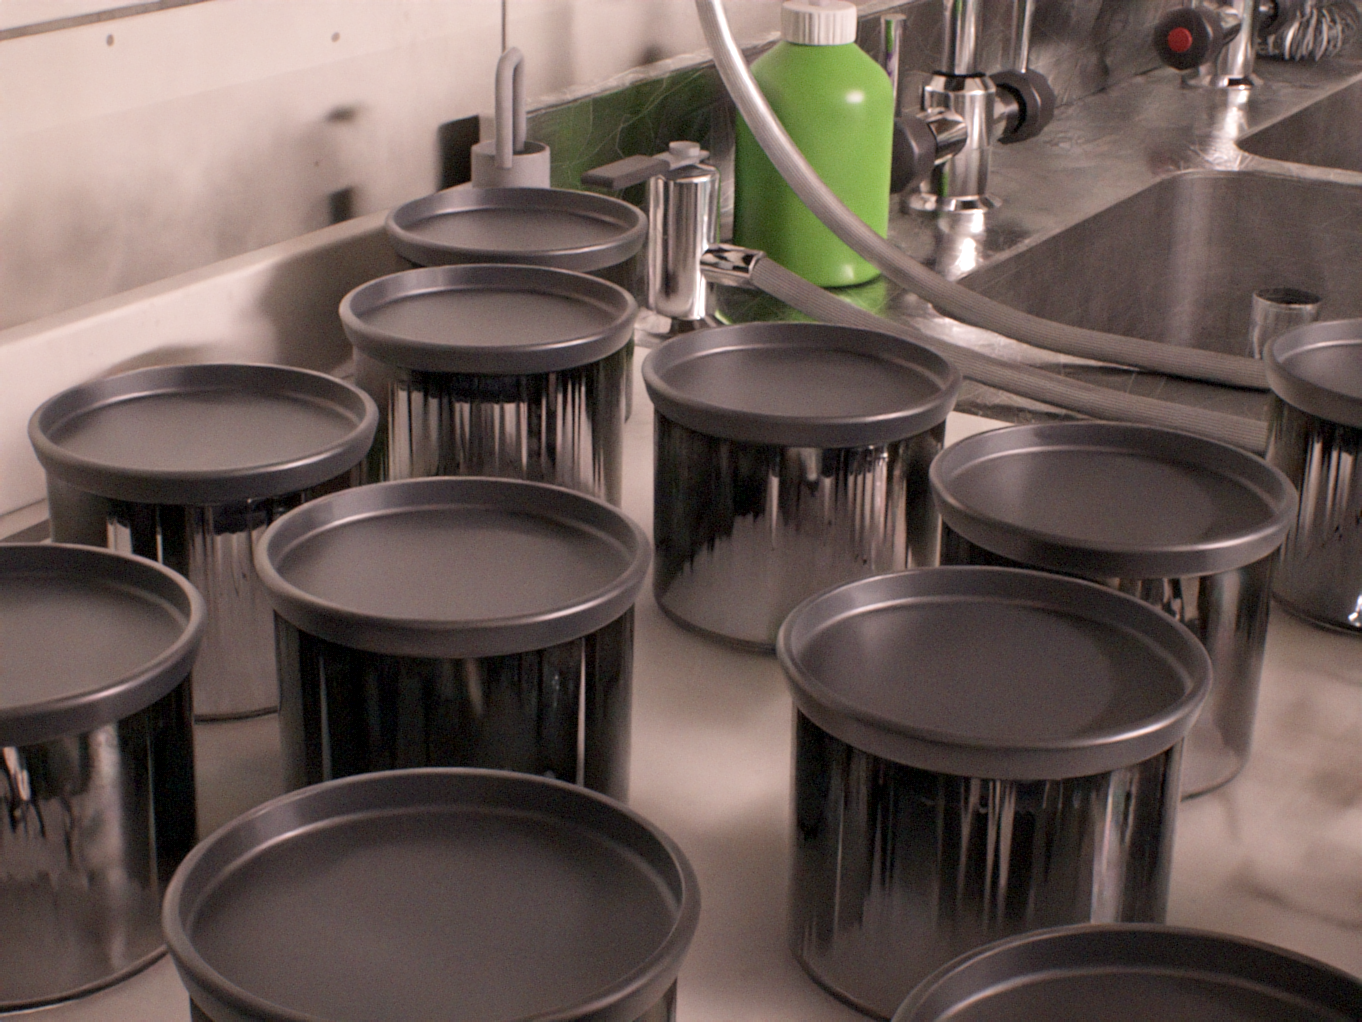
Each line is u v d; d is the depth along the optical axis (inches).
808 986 22.58
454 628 22.41
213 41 36.95
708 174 41.85
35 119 34.19
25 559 23.99
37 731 20.73
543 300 33.50
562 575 24.36
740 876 24.46
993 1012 17.10
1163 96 63.92
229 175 37.88
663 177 41.76
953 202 51.06
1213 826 25.64
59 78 34.42
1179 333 57.19
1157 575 24.67
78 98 34.81
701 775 26.49
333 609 22.66
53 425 28.09
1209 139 59.10
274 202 38.84
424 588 23.98
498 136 37.92
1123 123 60.64
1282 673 29.28
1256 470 26.94
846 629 23.26
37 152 34.35
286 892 18.45
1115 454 28.00
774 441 28.25
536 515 25.86
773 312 44.52
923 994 16.69
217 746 26.91
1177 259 56.49
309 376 29.25
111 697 21.01
